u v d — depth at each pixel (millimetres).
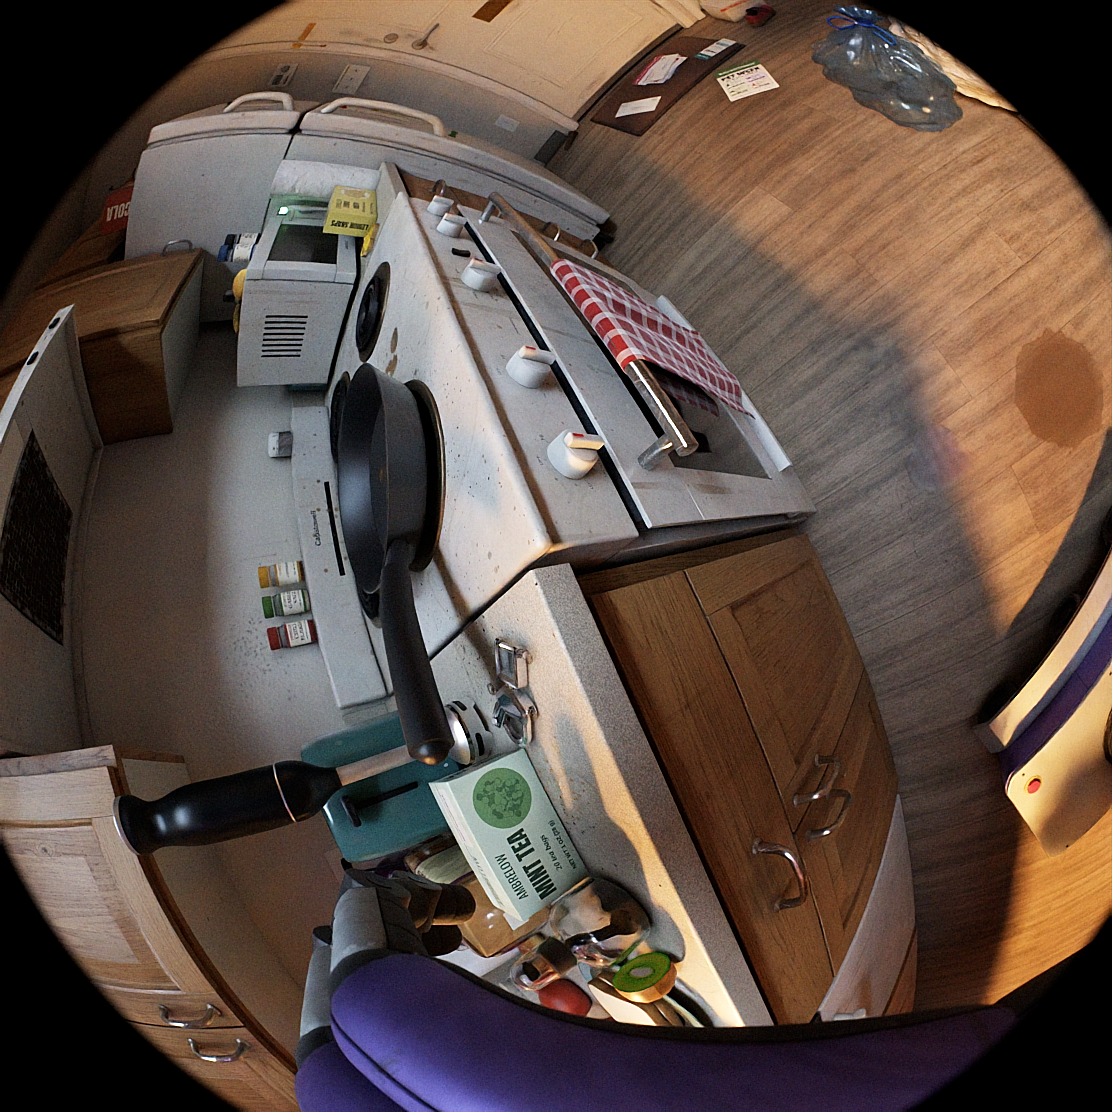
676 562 462
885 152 380
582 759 265
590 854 280
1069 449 329
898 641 758
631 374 364
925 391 611
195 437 631
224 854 373
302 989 295
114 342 282
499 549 300
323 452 793
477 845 255
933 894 570
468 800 271
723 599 453
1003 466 495
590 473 344
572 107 973
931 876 597
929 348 569
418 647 257
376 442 456
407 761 328
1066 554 378
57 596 253
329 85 416
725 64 500
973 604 598
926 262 482
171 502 554
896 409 680
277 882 412
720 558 536
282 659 624
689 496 413
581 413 390
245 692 548
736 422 700
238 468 694
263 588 651
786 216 710
